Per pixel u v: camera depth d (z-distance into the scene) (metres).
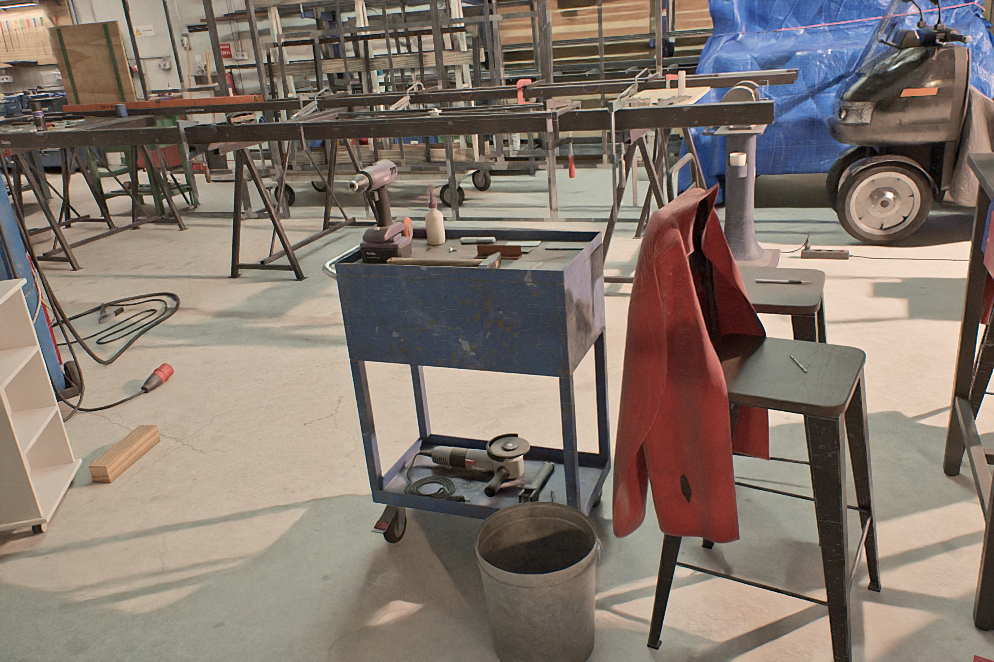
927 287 3.961
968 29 4.887
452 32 6.186
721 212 5.646
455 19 6.108
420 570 2.268
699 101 5.482
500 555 1.997
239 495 2.723
